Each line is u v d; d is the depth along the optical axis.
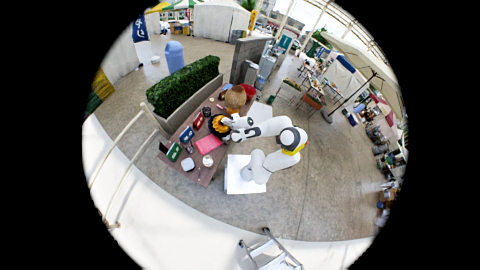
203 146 0.949
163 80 1.092
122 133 0.667
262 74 2.749
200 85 1.707
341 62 3.503
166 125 1.329
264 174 0.586
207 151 0.928
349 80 3.934
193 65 1.404
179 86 1.226
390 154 3.357
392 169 2.908
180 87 1.298
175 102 1.361
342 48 1.916
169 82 1.097
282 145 0.444
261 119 2.288
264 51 2.271
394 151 3.126
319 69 5.512
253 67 1.923
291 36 3.151
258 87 2.795
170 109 1.293
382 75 0.748
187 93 1.528
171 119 1.329
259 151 0.685
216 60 1.721
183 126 0.999
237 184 0.898
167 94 1.099
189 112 1.713
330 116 3.378
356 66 2.424
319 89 2.679
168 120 1.276
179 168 0.803
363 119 5.511
